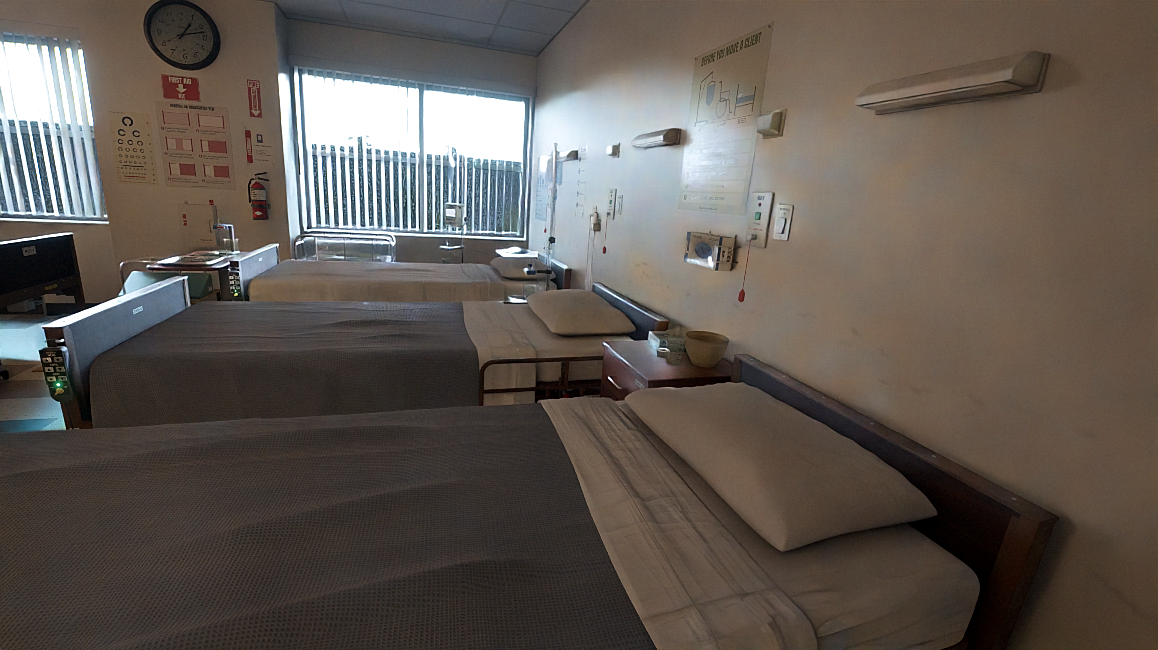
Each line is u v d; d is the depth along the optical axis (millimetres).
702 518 972
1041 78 914
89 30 3544
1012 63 903
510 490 1020
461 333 2168
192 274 3999
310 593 716
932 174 1134
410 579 732
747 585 803
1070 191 884
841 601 794
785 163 1598
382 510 913
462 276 3675
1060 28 891
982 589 930
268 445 1089
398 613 696
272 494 939
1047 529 847
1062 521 901
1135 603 801
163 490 927
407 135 4683
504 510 953
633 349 1937
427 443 1176
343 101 4438
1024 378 961
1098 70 840
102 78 3643
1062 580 900
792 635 719
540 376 2068
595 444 1205
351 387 1816
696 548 878
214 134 3957
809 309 1509
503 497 993
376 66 4414
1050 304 918
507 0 3504
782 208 1606
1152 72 774
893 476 985
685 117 2196
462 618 700
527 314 2615
